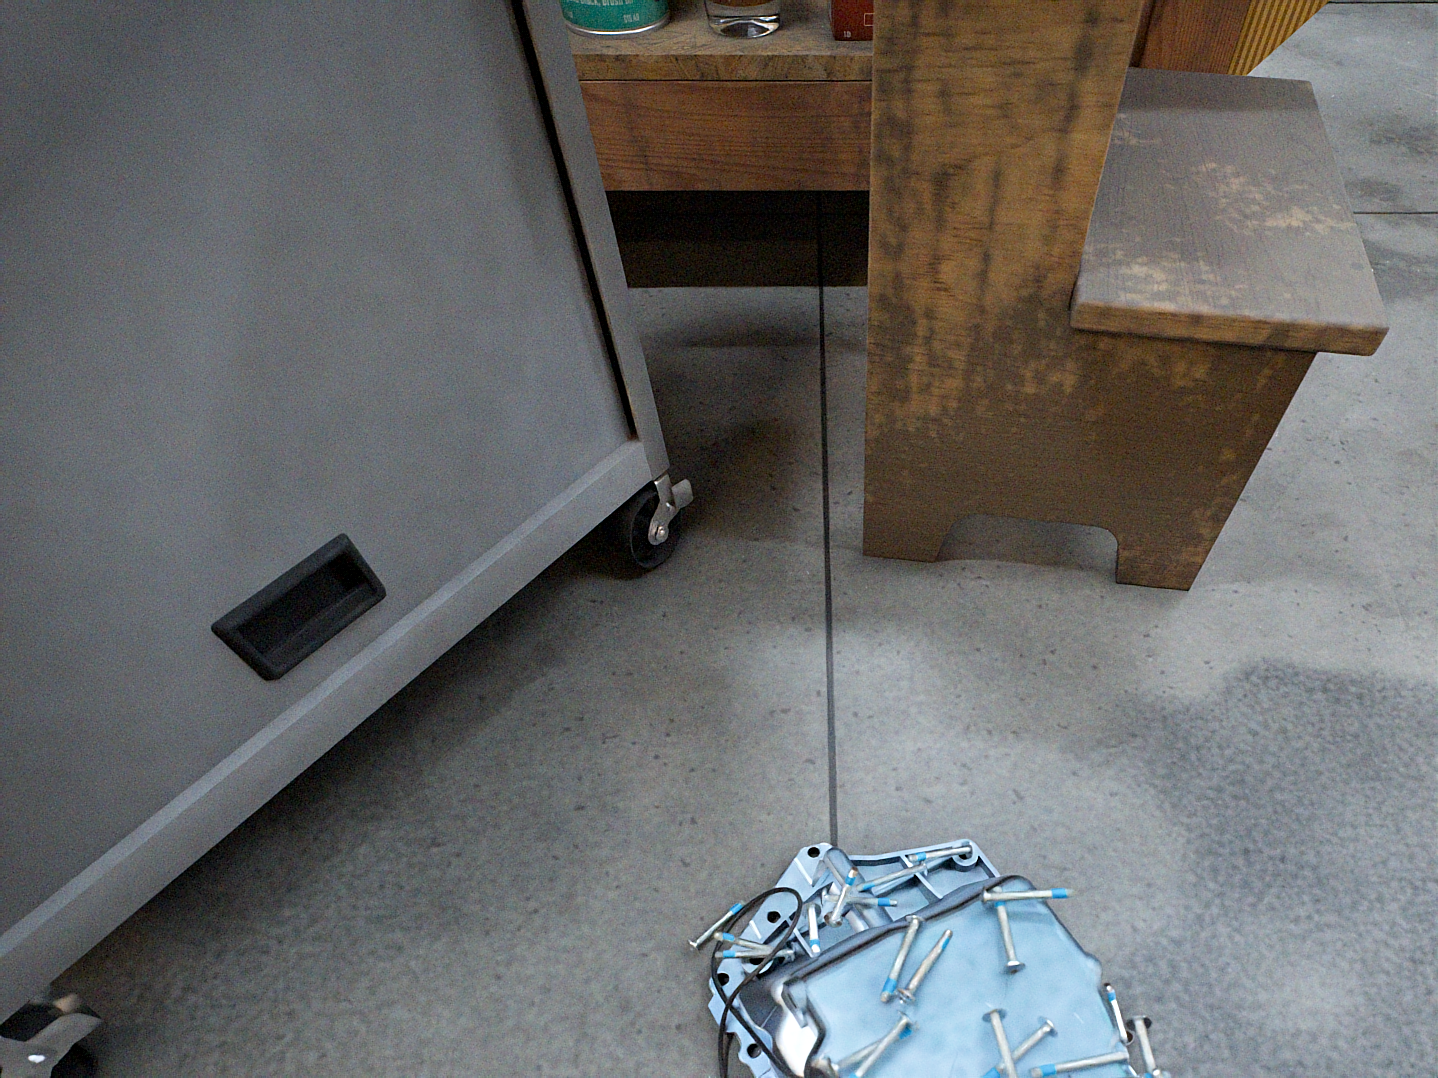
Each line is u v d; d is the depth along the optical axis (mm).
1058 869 571
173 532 387
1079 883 566
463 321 456
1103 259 502
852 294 929
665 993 523
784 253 971
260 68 330
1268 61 1273
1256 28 699
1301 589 709
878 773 609
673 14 764
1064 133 430
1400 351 889
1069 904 558
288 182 356
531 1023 512
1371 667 667
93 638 381
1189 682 656
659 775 605
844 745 621
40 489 338
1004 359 544
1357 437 815
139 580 385
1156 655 670
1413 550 735
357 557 467
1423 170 1100
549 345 512
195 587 408
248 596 432
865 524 689
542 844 575
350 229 386
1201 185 551
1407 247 999
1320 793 605
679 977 529
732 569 711
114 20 290
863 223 1009
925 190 462
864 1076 370
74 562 360
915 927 412
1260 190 549
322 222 375
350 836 576
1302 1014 522
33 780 390
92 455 346
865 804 595
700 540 728
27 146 287
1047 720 635
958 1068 386
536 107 431
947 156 446
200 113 321
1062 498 637
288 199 360
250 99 332
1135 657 668
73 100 291
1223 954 542
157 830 444
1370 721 639
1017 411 576
